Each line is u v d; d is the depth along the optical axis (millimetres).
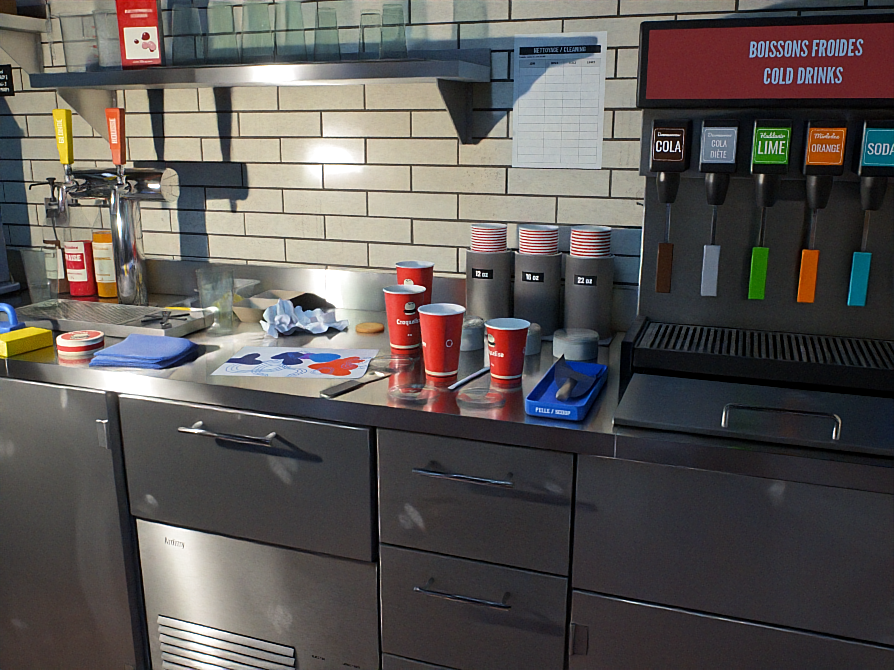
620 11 1793
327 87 2071
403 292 1788
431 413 1402
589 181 1903
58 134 1985
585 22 1823
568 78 1860
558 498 1361
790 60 1478
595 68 1835
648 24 1547
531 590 1419
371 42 2004
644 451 1288
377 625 1567
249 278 2258
